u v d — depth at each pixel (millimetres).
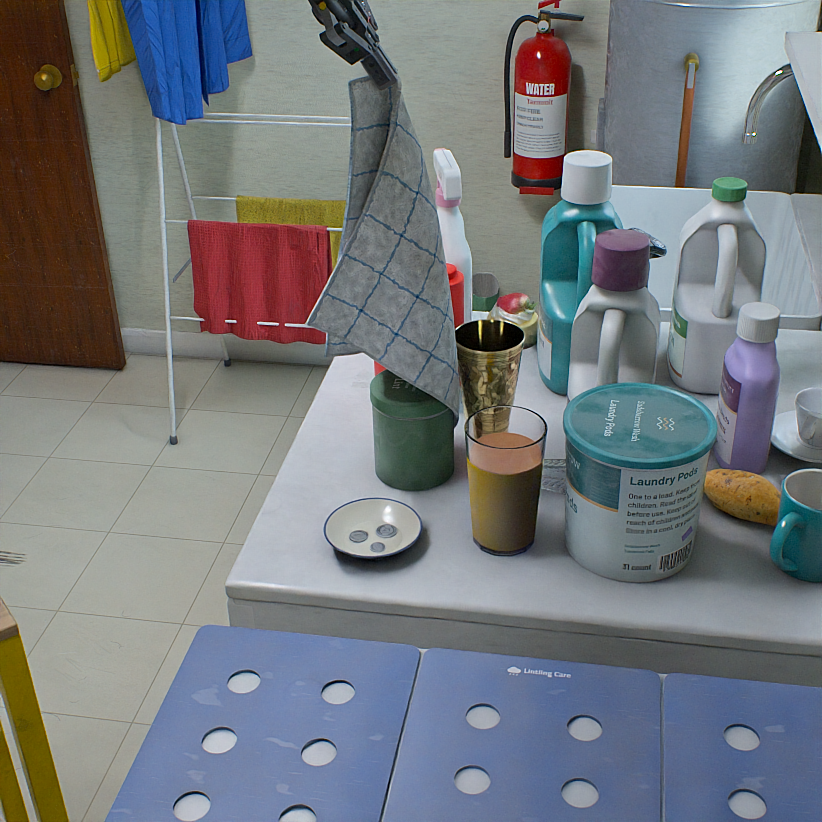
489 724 1076
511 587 1240
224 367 3711
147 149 3445
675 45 2517
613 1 2639
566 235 1521
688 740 1049
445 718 1078
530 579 1251
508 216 3358
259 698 1105
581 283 1488
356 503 1341
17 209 3459
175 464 3244
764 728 1059
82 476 3204
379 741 1056
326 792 1008
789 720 1066
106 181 3523
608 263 1307
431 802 996
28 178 3400
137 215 3564
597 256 1318
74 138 3309
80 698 2487
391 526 1323
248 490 3129
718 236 1490
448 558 1284
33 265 3550
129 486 3158
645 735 1055
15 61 3220
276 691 1112
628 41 2602
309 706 1094
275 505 1376
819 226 2332
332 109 3284
